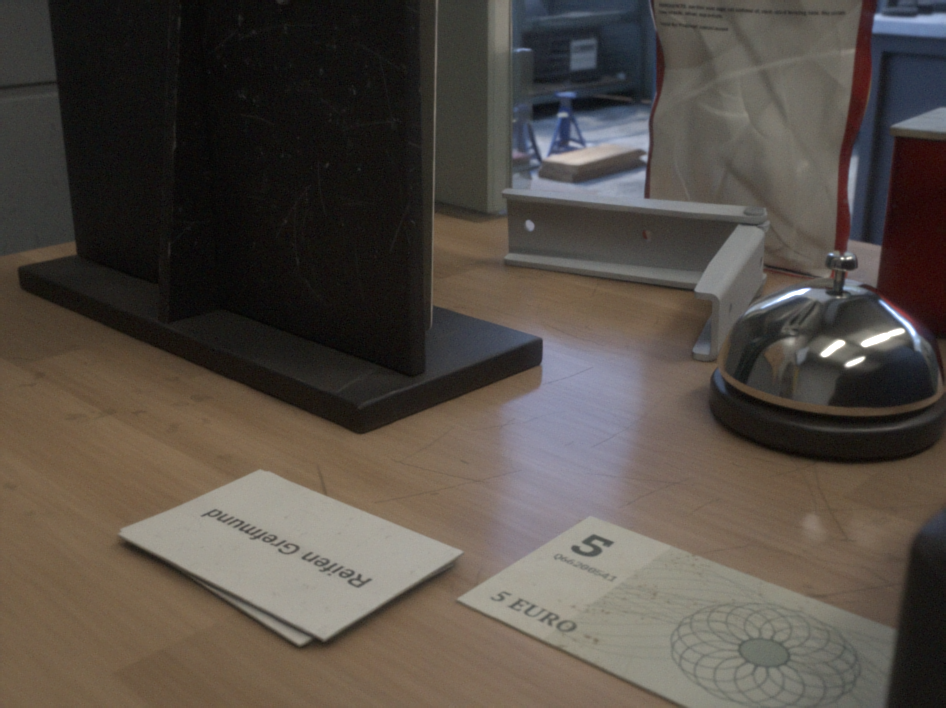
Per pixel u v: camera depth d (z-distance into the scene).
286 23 0.432
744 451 0.401
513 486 0.377
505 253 0.643
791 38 0.577
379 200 0.421
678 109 0.626
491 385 0.459
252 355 0.457
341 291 0.449
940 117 0.520
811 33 0.570
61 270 0.570
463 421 0.426
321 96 0.429
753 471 0.387
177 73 0.468
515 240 0.625
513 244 0.626
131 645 0.293
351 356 0.456
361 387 0.425
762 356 0.401
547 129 6.635
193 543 0.333
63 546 0.340
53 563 0.331
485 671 0.283
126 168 0.538
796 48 0.576
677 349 0.498
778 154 0.588
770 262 0.613
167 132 0.477
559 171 5.268
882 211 3.476
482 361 0.453
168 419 0.428
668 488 0.375
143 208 0.536
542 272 0.608
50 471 0.387
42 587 0.319
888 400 0.387
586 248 0.609
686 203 0.574
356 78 0.413
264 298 0.487
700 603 0.310
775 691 0.274
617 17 7.631
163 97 0.502
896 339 0.392
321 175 0.440
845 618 0.302
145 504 0.365
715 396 0.422
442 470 0.388
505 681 0.279
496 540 0.344
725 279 0.487
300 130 0.442
